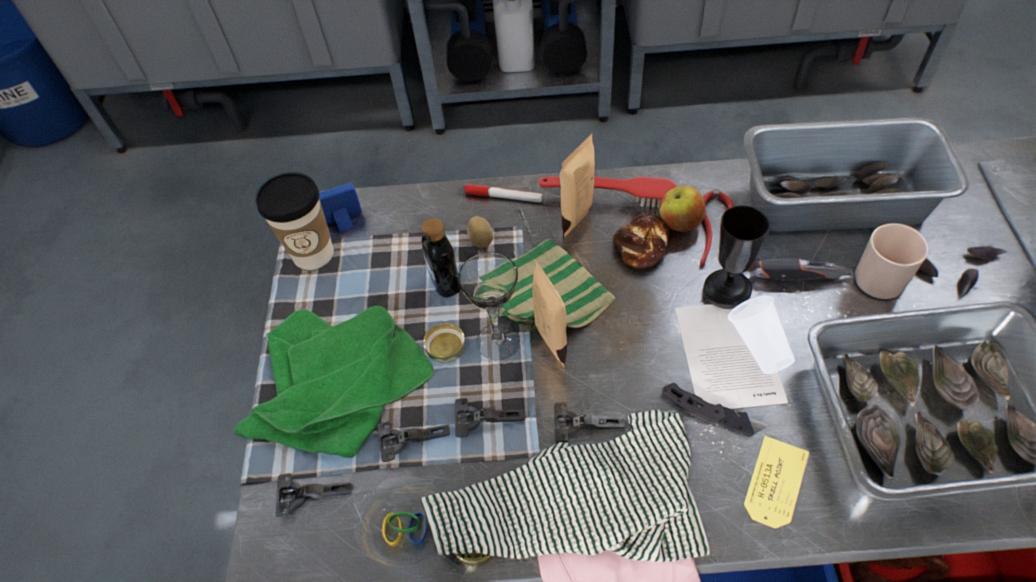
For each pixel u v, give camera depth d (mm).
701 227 1261
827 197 1155
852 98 2741
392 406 1093
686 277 1204
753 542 963
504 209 1301
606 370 1114
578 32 2498
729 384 1091
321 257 1224
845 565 1467
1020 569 1512
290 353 1132
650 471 1004
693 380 1097
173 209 2562
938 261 1202
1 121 2647
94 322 2308
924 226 1243
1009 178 1285
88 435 2092
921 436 1006
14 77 2520
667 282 1200
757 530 972
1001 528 961
